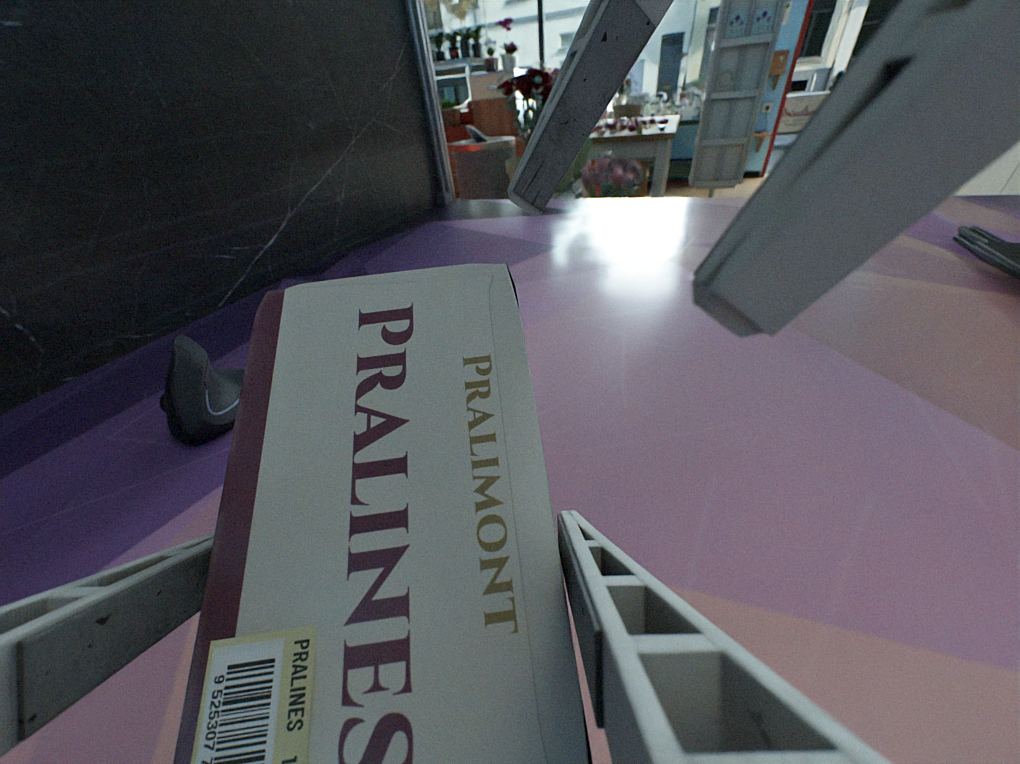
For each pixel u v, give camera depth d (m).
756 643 0.185
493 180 2.208
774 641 0.185
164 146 0.492
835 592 0.200
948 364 0.340
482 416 0.089
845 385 0.329
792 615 0.194
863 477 0.255
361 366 0.095
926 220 0.645
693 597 0.204
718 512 0.243
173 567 0.072
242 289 0.610
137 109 0.463
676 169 4.229
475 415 0.089
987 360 0.340
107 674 0.060
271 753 0.065
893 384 0.325
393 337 0.099
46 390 0.428
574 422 0.320
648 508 0.249
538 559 0.077
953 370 0.333
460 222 0.892
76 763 0.170
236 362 0.448
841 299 0.451
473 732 0.066
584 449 0.295
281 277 0.670
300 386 0.093
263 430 0.089
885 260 0.529
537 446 0.086
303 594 0.075
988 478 0.246
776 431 0.293
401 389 0.093
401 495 0.082
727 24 2.222
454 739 0.065
